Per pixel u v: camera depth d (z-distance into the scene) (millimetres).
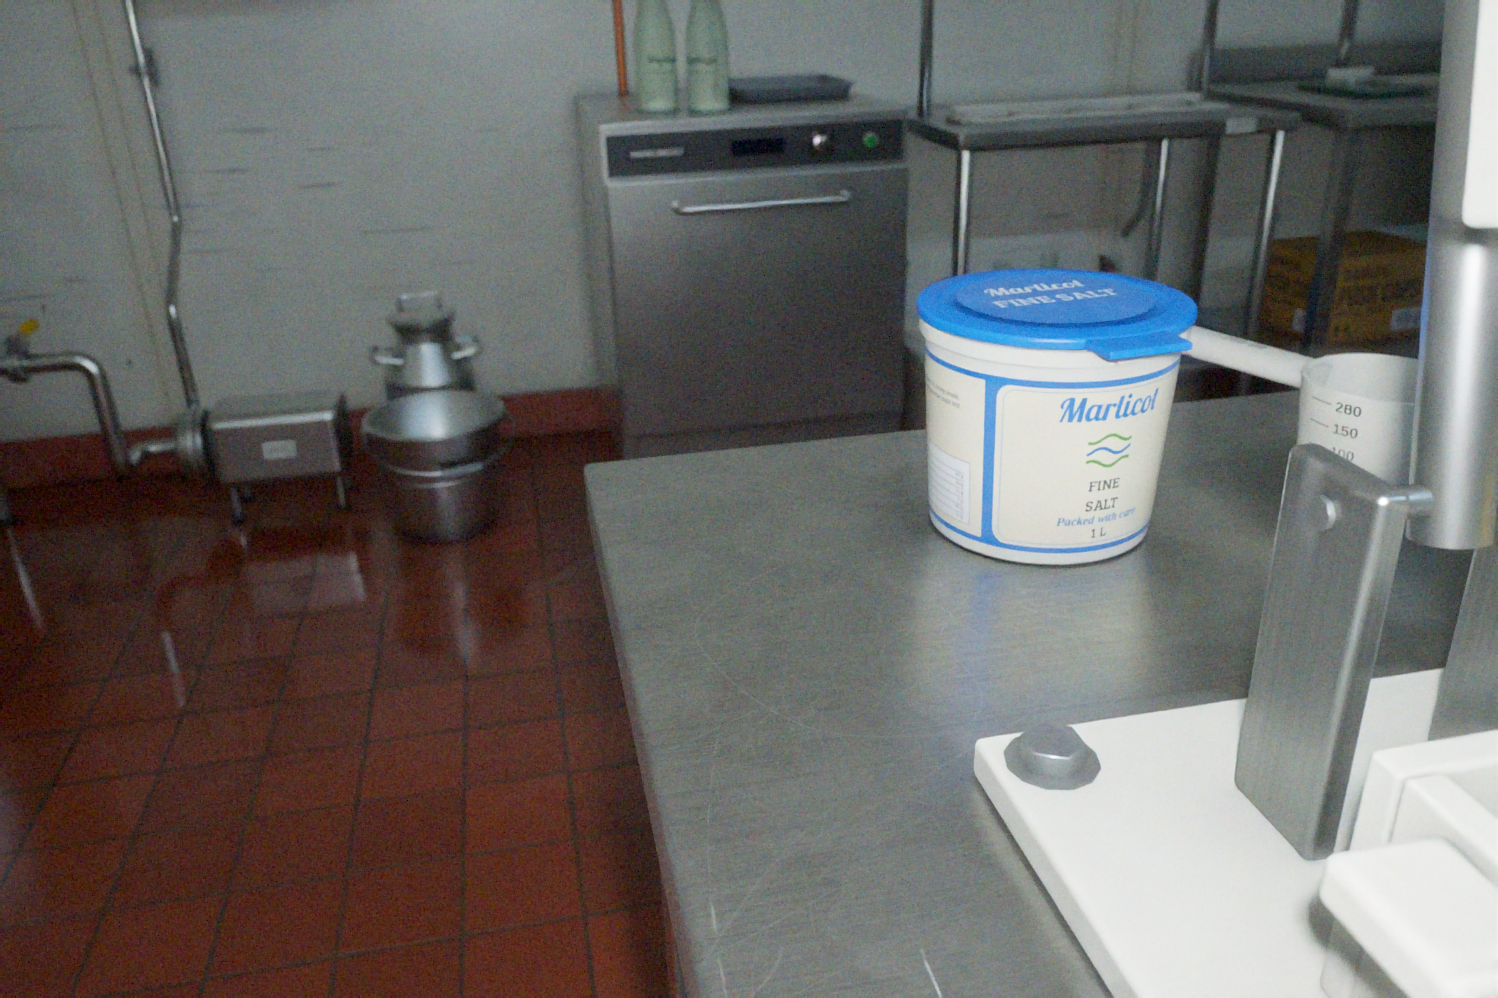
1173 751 405
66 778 1859
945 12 2945
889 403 2617
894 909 364
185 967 1496
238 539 2633
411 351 2779
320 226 2851
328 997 1445
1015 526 558
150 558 2559
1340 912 250
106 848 1706
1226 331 3154
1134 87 3117
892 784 419
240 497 2821
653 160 2339
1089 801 382
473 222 2918
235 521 2708
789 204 2347
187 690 2079
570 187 2931
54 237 2745
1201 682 471
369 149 2805
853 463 686
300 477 2693
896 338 2559
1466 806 261
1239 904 339
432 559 2515
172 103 2685
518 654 2156
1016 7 2975
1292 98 2763
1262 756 368
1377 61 3184
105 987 1470
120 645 2227
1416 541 334
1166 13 3057
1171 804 380
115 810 1783
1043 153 3139
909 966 343
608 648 2165
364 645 2201
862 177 2406
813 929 357
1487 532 326
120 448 2516
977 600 536
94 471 2958
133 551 2593
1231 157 3250
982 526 567
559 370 3109
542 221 2950
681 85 2889
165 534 2668
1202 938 328
